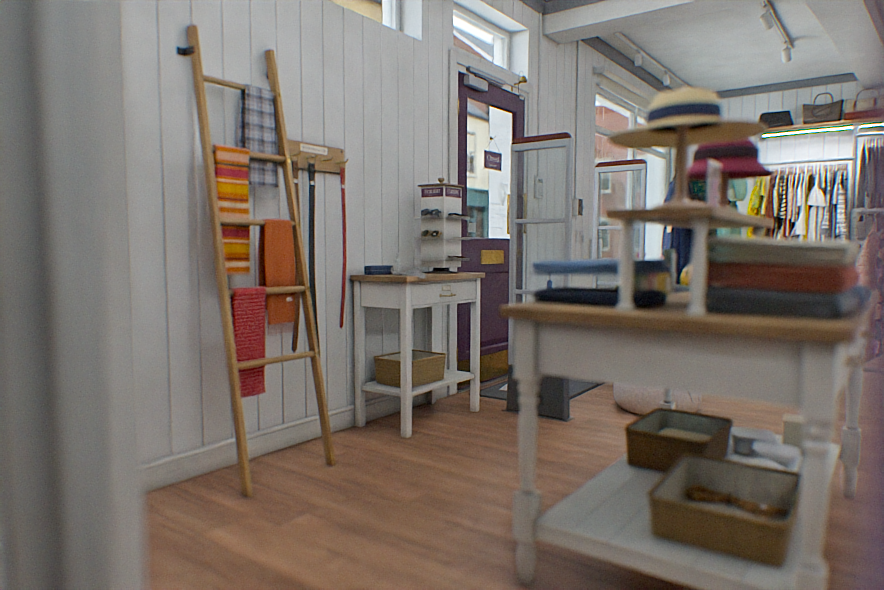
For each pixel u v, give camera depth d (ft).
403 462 9.006
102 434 2.724
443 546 6.458
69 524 2.987
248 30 8.833
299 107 9.634
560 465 8.898
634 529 5.459
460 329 13.461
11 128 2.827
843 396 13.165
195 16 8.174
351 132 10.555
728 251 4.751
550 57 16.185
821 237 21.905
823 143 22.403
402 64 11.523
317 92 9.911
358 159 10.720
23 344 2.907
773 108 23.262
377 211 11.169
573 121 17.469
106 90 2.615
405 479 8.340
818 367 4.191
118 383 2.714
